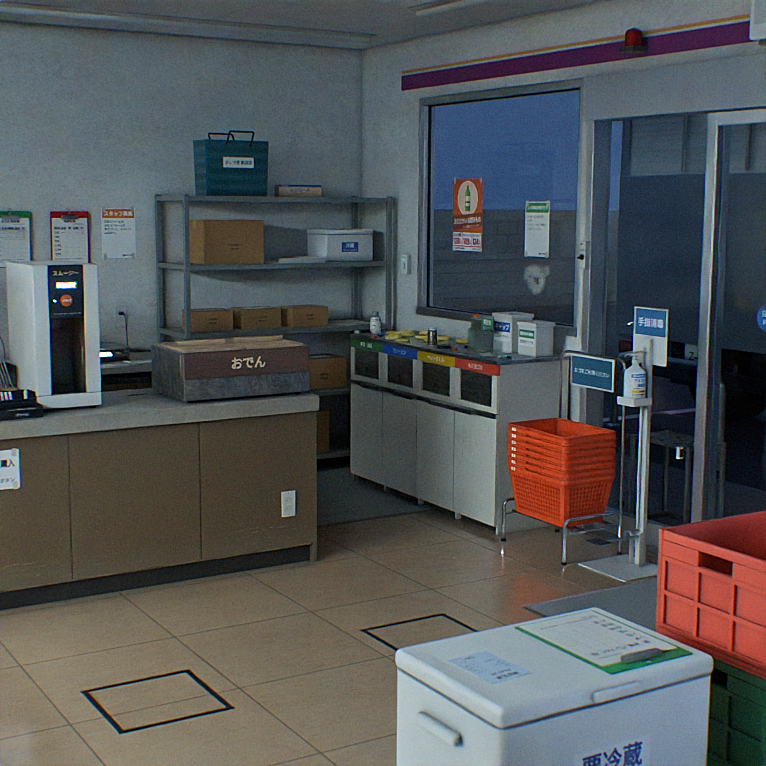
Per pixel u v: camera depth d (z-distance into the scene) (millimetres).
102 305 7392
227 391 5550
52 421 5090
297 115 7905
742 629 2778
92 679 4401
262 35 7441
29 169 7070
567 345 6512
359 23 6922
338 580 5574
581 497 5897
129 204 7402
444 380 6655
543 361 6372
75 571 5250
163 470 5402
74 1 6220
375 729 3996
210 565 5617
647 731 2508
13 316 5430
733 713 2819
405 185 7754
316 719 4071
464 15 6607
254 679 4410
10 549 5093
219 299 7782
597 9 6136
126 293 7461
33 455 5094
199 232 7319
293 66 7849
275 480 5697
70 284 5215
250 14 6615
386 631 4913
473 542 6213
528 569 5759
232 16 6690
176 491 5447
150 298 7544
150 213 7477
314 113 7966
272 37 7529
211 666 4531
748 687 2764
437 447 6748
